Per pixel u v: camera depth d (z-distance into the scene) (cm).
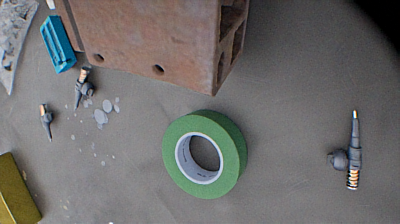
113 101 21.6
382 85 9.4
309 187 16.2
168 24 8.7
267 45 12.6
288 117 14.6
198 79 11.1
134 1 8.0
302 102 13.4
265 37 12.3
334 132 13.2
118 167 25.8
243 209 20.4
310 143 14.6
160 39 9.7
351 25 8.5
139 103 20.3
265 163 17.3
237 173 16.8
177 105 18.6
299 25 10.6
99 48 11.7
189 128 17.0
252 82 14.6
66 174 32.0
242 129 16.9
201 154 19.9
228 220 21.8
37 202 42.1
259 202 19.2
